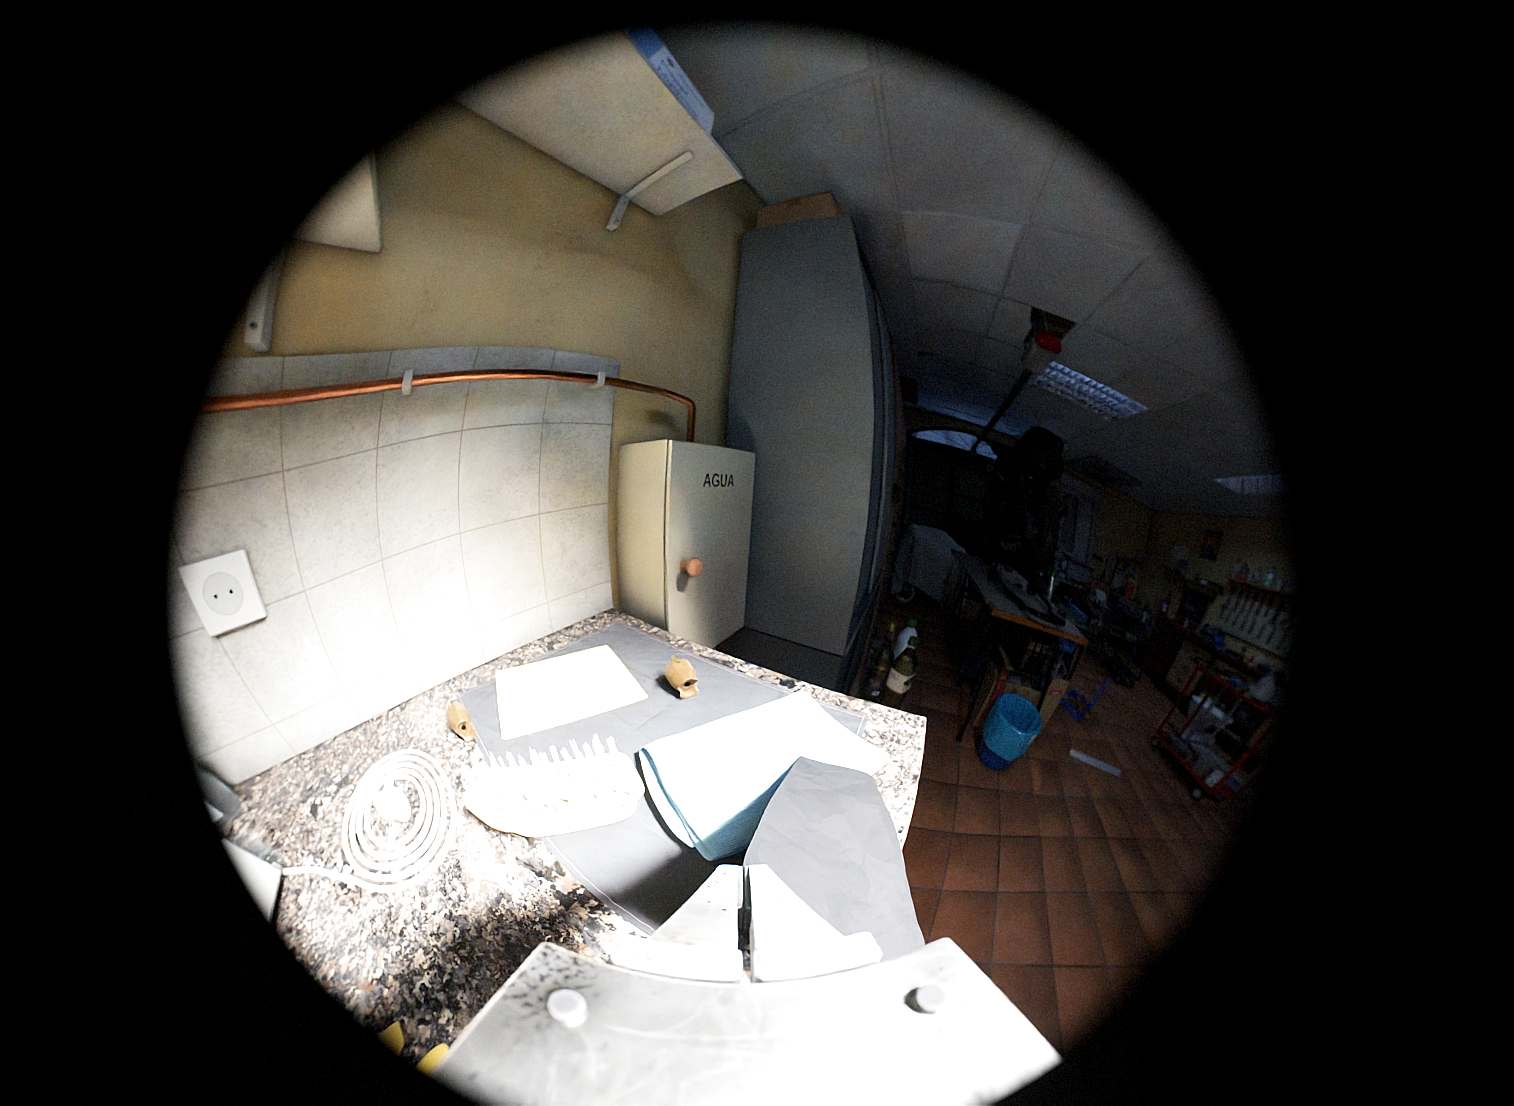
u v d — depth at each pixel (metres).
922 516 4.164
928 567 3.005
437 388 0.178
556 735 0.284
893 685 0.864
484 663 0.373
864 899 0.097
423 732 0.196
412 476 0.199
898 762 0.275
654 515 0.525
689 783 0.239
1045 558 0.972
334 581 0.104
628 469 0.531
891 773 0.262
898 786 0.243
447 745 0.202
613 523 0.580
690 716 0.352
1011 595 1.206
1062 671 0.962
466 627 0.335
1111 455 1.003
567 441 0.426
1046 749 0.904
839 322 0.518
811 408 0.647
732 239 0.486
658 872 0.159
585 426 0.445
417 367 0.130
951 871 0.532
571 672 0.391
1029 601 1.234
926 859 0.640
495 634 0.388
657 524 0.527
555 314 0.285
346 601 0.125
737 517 0.698
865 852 0.142
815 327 0.555
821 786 0.219
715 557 0.660
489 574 0.364
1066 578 2.304
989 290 0.519
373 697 0.160
